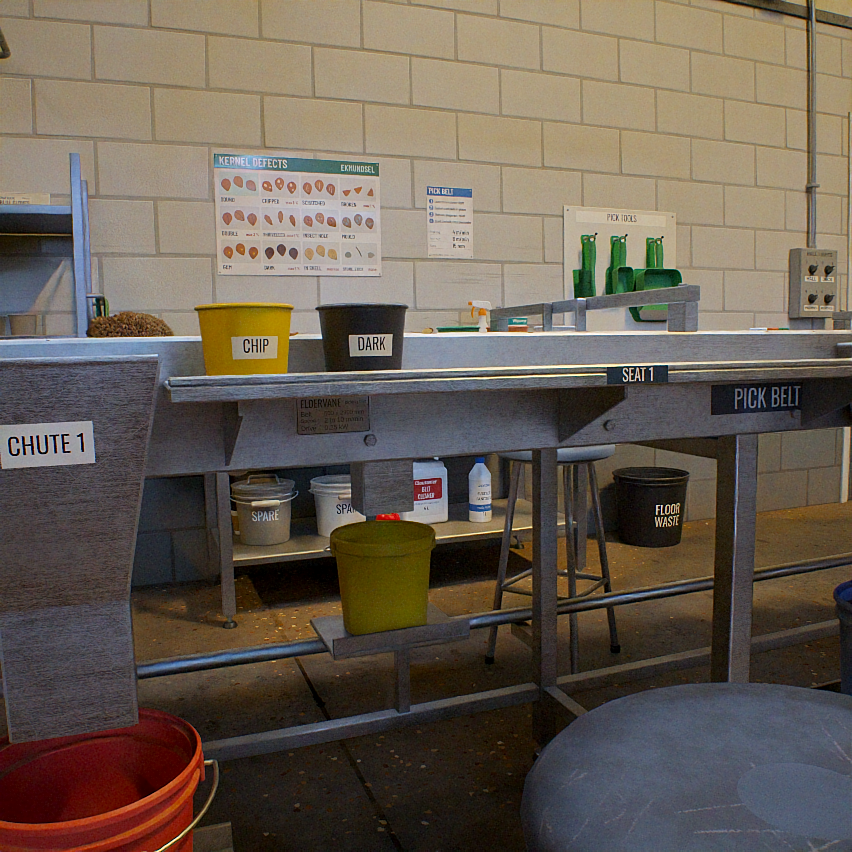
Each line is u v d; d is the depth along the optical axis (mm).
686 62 3583
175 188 2840
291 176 2982
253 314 675
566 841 398
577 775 459
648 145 3546
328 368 743
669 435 985
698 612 2523
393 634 1472
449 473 3337
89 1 2672
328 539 2709
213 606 2686
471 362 878
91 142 2723
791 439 4020
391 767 1619
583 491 2892
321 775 1591
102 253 2773
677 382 795
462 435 882
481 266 3304
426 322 3238
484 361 884
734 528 1045
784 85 3804
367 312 714
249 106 2906
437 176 3196
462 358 874
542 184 3371
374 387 680
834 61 3912
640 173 3543
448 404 873
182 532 2962
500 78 3258
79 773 780
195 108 2838
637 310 3531
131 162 2777
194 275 2894
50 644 630
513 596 2741
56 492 608
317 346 814
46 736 635
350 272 3100
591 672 1669
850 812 412
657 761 472
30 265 2690
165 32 2774
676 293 997
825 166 3946
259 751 1401
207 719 1845
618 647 2204
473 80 3214
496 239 3317
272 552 2544
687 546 3360
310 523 2966
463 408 880
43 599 624
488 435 894
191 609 2656
